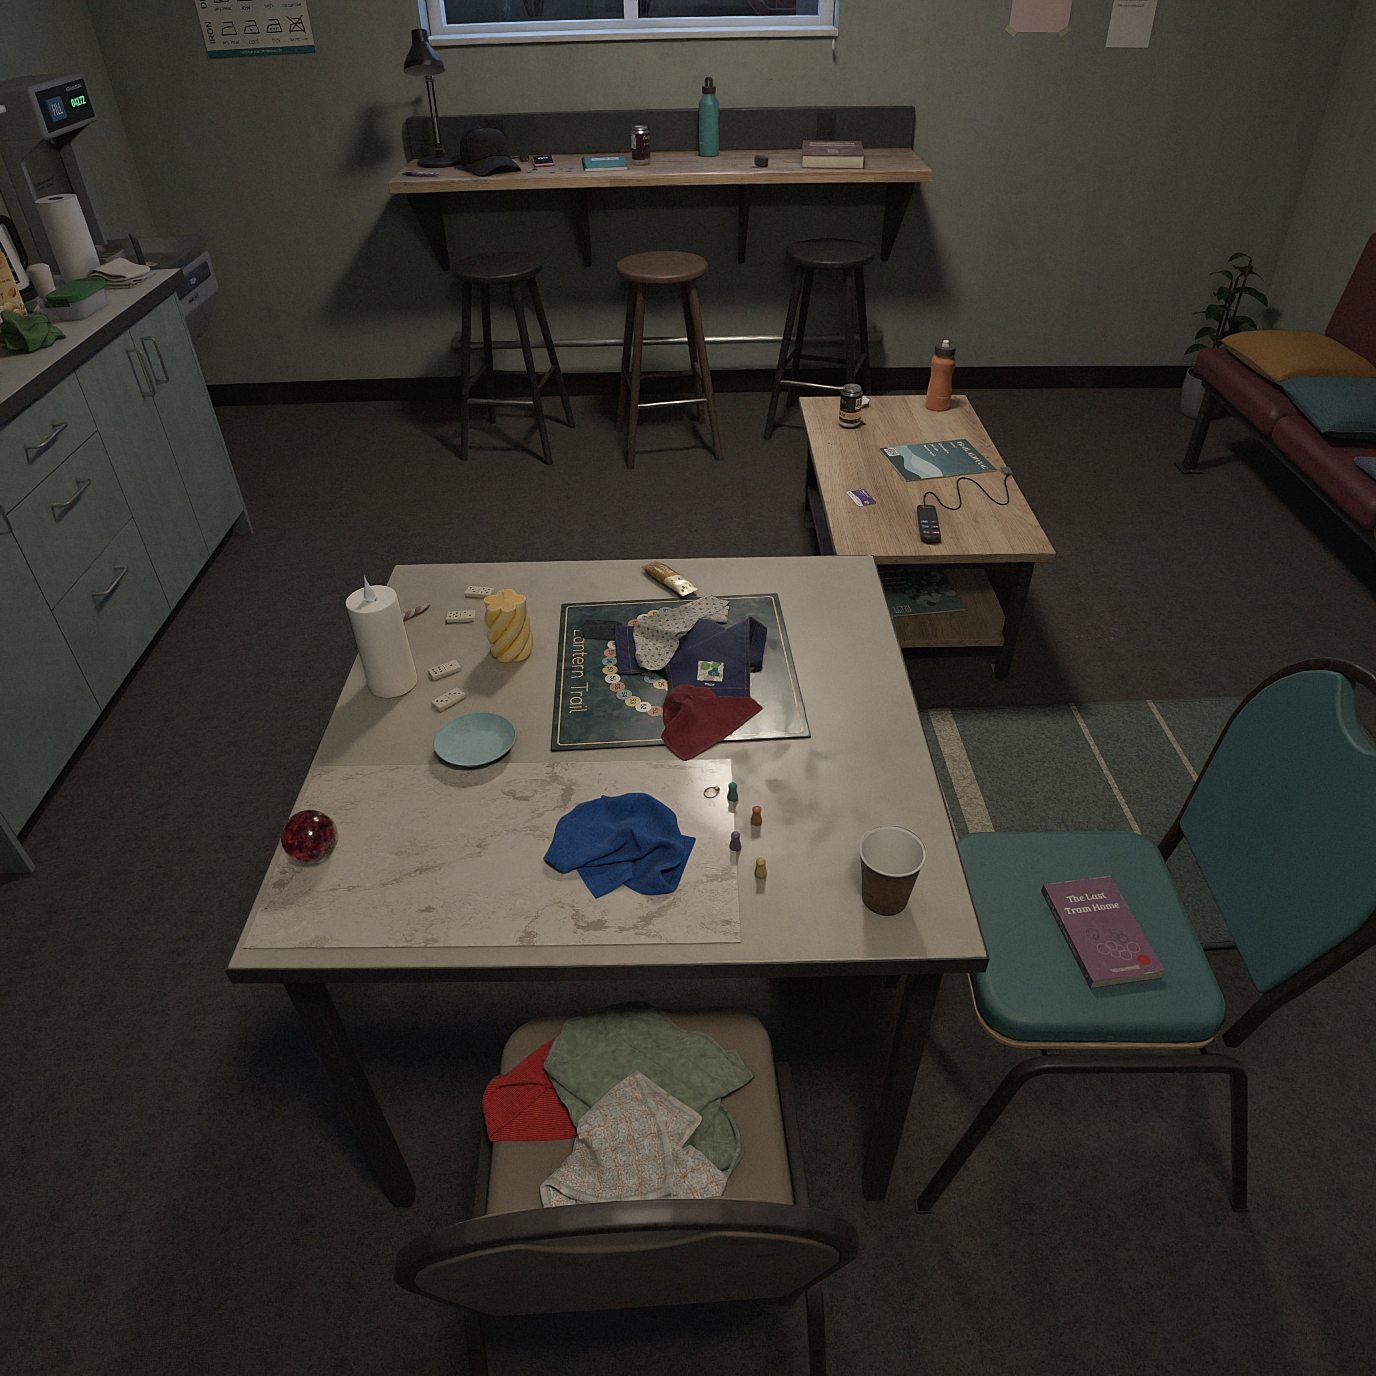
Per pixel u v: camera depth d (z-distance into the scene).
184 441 2.954
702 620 1.628
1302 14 3.406
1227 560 3.184
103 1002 1.953
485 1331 1.487
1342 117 3.506
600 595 1.740
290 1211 1.631
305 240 3.889
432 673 1.561
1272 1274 1.520
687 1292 0.978
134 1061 1.850
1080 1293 1.511
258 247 3.902
